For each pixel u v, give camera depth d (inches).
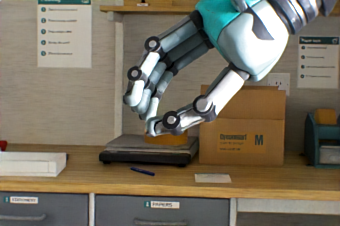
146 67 22.43
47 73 107.25
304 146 101.30
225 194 75.67
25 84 107.67
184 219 77.07
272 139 90.24
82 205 77.90
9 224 78.78
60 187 77.14
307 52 103.60
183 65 23.95
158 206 77.17
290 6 21.79
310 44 103.47
